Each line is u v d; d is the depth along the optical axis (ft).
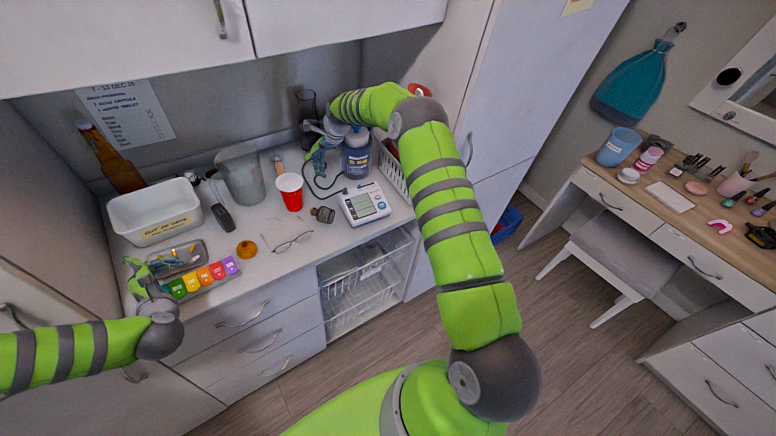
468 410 1.491
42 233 2.116
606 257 5.189
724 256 4.118
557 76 3.209
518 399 1.319
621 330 6.104
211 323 2.954
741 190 4.568
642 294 5.014
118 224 2.898
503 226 7.198
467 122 2.922
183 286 2.714
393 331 5.733
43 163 2.592
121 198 3.004
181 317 2.666
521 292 6.408
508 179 4.361
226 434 4.680
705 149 5.060
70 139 2.923
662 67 4.956
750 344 4.290
